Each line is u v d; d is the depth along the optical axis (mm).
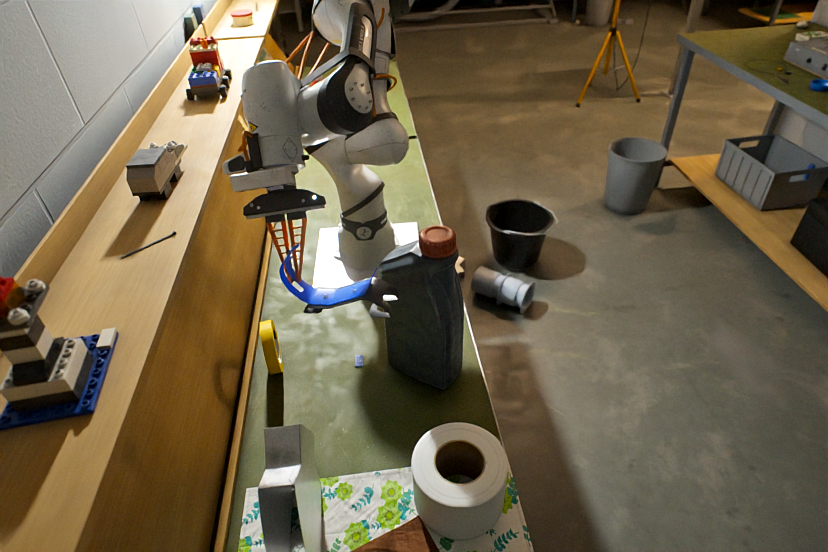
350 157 1243
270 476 757
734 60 2520
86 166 994
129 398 621
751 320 2460
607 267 2790
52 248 805
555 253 2896
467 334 1244
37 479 546
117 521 760
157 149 971
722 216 3123
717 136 3932
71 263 828
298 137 900
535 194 3374
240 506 937
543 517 1781
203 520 892
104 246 861
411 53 5667
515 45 5775
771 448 1954
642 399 2138
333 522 909
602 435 2016
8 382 586
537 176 3550
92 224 913
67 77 965
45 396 598
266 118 871
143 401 898
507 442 2005
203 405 1018
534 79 4956
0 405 620
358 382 1144
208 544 878
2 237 754
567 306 2570
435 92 4775
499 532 888
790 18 5492
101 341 677
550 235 3026
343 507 929
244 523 912
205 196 978
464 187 3467
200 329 1116
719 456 1935
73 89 980
